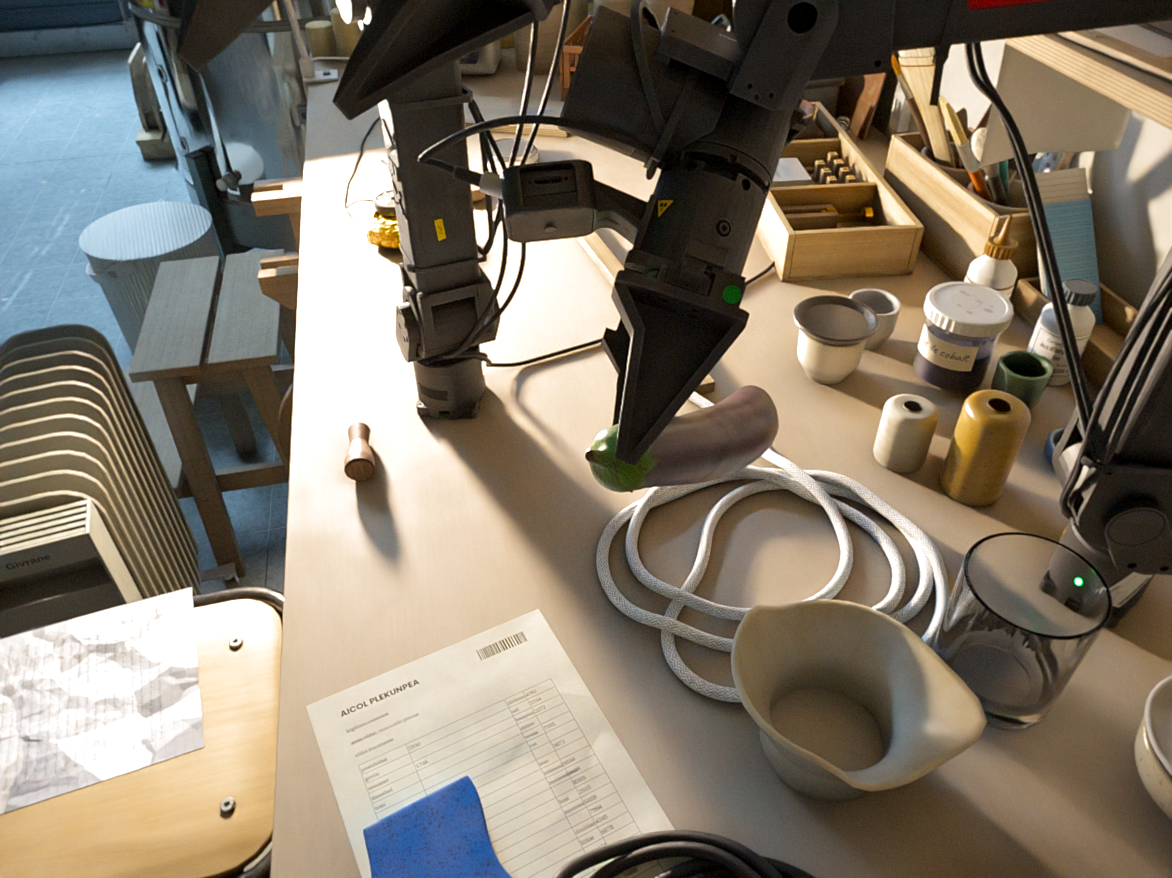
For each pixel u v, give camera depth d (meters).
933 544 0.656
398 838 0.482
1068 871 0.492
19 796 0.787
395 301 0.955
